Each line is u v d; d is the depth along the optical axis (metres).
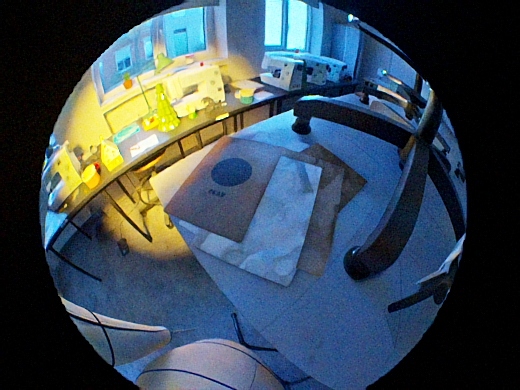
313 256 0.229
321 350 0.155
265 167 0.323
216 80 0.961
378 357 0.127
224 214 0.266
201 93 1.033
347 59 1.751
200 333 0.912
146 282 1.086
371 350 0.140
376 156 0.371
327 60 1.502
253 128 0.413
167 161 1.744
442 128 1.169
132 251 1.221
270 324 0.181
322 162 0.338
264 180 0.303
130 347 0.087
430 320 0.124
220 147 0.365
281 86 1.269
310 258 0.227
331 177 0.314
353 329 0.167
